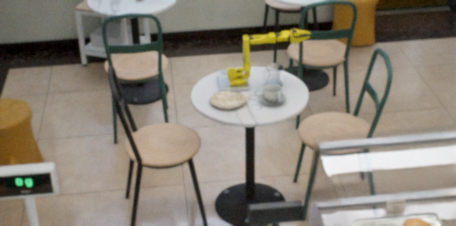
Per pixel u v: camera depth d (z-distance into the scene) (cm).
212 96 365.7
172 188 422.7
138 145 379.0
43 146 464.5
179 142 380.8
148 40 570.9
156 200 413.2
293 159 445.7
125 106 383.2
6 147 418.3
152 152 373.1
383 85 524.7
